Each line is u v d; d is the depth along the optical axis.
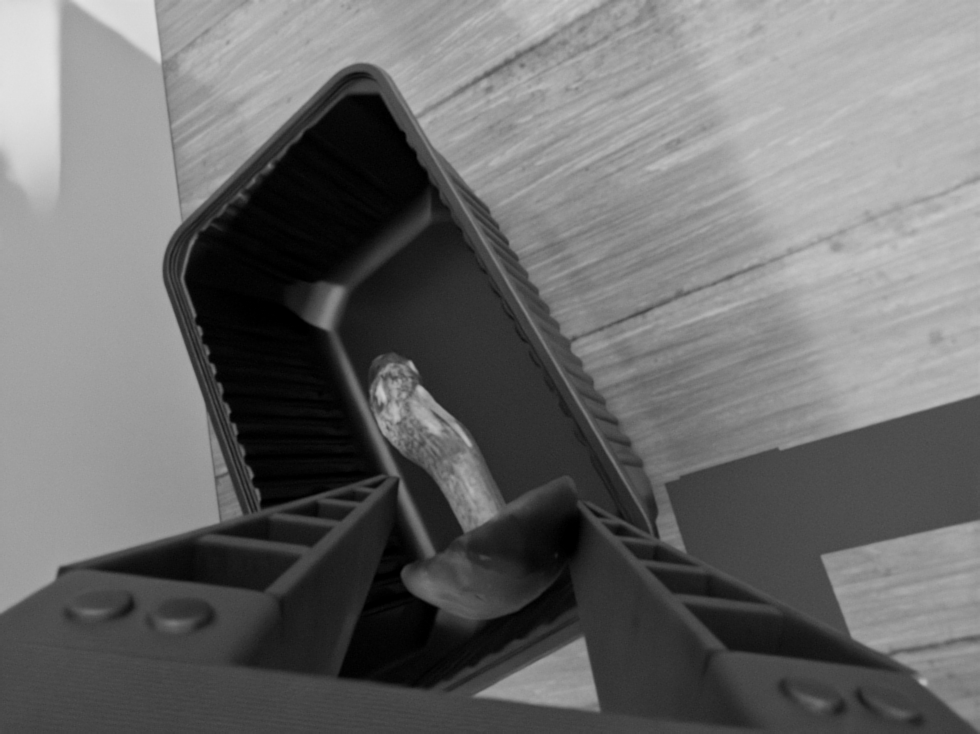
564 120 0.257
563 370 0.170
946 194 0.196
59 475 0.249
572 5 0.263
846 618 0.191
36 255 0.272
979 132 0.194
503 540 0.109
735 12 0.233
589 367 0.237
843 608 0.191
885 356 0.196
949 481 0.184
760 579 0.202
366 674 0.202
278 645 0.055
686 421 0.219
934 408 0.189
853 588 0.191
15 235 0.267
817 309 0.207
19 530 0.231
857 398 0.198
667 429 0.222
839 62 0.215
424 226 0.278
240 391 0.233
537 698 0.227
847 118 0.211
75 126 0.312
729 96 0.229
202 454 0.310
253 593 0.055
